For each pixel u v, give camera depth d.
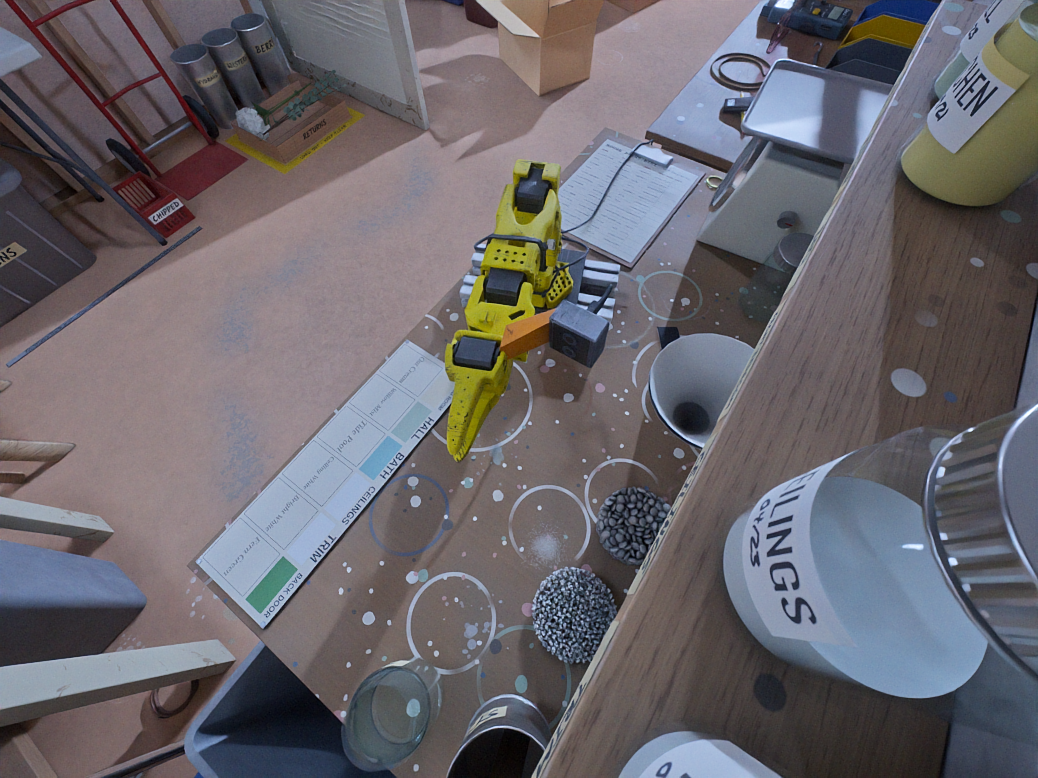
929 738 0.174
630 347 0.703
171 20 2.092
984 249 0.288
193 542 1.364
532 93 2.429
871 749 0.172
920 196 0.312
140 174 1.977
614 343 0.707
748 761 0.129
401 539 0.574
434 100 2.416
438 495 0.600
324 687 0.502
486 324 0.367
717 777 0.121
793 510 0.148
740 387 0.250
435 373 0.682
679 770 0.133
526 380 0.679
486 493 0.600
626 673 0.185
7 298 1.722
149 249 1.941
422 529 0.579
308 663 0.513
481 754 0.468
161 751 0.767
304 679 0.506
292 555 0.563
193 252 1.928
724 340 0.511
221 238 1.964
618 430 0.638
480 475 0.611
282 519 0.584
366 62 2.165
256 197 2.083
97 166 2.138
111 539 1.374
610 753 0.173
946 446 0.110
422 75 2.531
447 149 2.220
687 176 0.879
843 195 0.315
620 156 0.912
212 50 2.108
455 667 0.508
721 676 0.184
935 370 0.248
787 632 0.151
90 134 2.060
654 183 0.872
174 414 1.568
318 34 2.221
